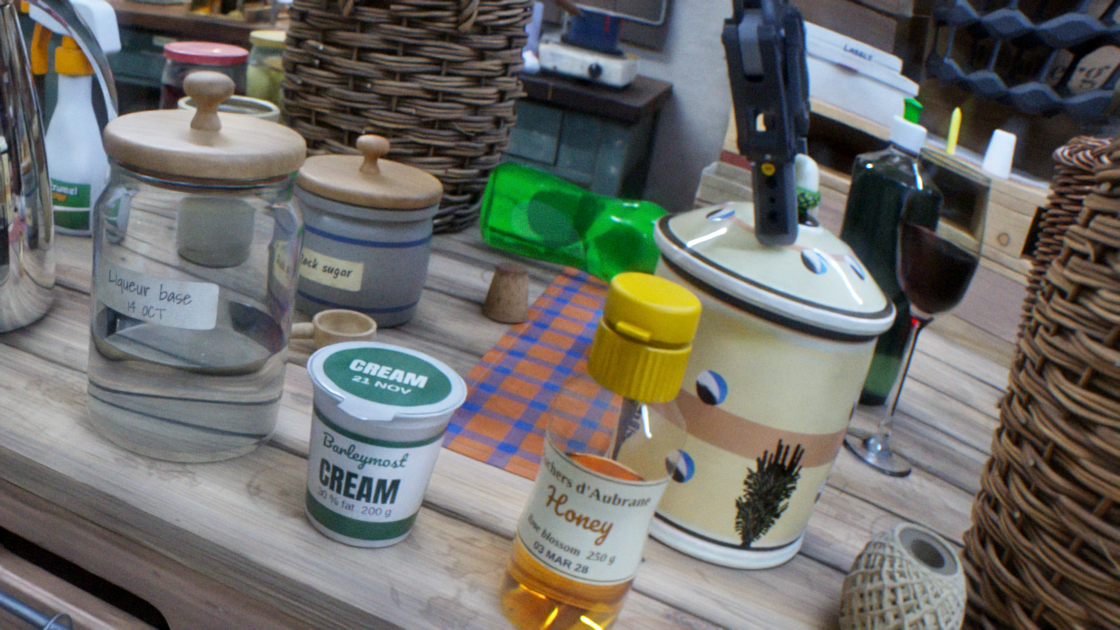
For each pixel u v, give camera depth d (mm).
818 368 382
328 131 848
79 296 716
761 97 340
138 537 495
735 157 1494
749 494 423
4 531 780
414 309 692
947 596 325
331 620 436
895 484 517
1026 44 1204
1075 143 524
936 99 1416
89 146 795
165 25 2381
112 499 496
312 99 844
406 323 693
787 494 418
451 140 808
